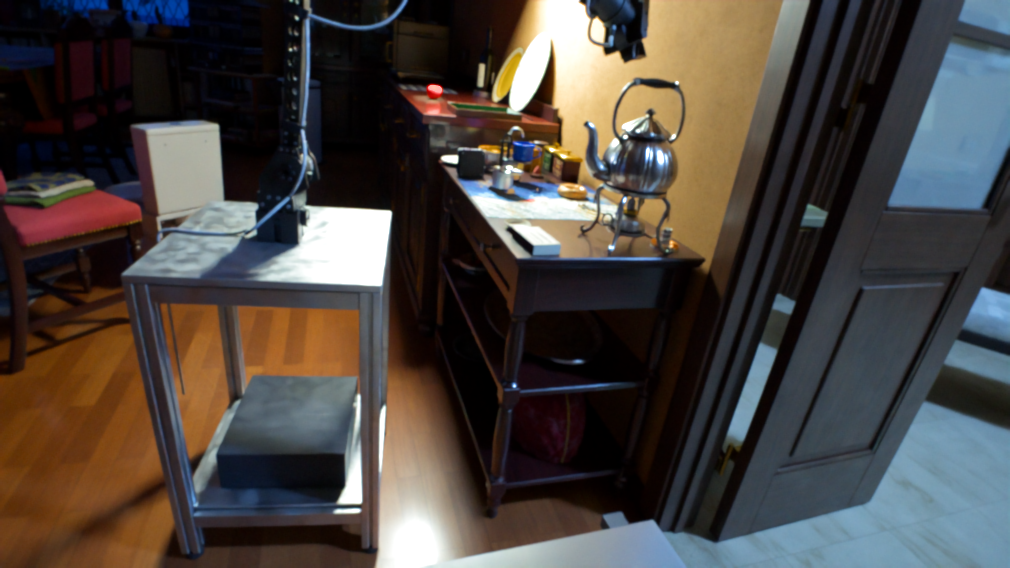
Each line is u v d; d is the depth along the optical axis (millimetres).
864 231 1096
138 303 940
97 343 1925
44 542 1190
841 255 1104
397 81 2903
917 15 906
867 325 1247
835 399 1336
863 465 1526
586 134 1805
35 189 1771
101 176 3731
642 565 538
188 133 2171
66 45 2855
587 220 1379
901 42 934
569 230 1282
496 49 2762
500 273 1254
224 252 1045
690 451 1339
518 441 1540
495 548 1350
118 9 4843
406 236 2487
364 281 1001
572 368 1383
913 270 1213
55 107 3035
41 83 2883
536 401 1459
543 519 1454
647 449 1488
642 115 1475
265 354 2003
